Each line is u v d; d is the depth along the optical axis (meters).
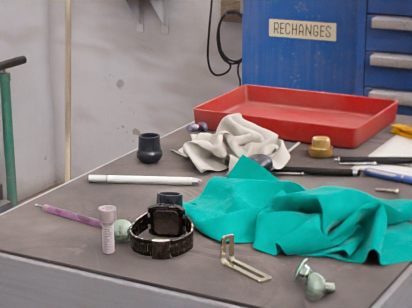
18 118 3.823
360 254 1.006
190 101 3.666
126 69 3.771
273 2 2.919
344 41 2.841
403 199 1.102
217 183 1.186
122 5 3.707
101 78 3.840
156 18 3.648
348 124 1.457
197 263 1.001
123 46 3.751
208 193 1.182
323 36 2.868
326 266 0.986
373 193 1.183
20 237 1.080
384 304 0.918
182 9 3.584
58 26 3.879
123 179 1.235
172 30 3.627
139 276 0.975
